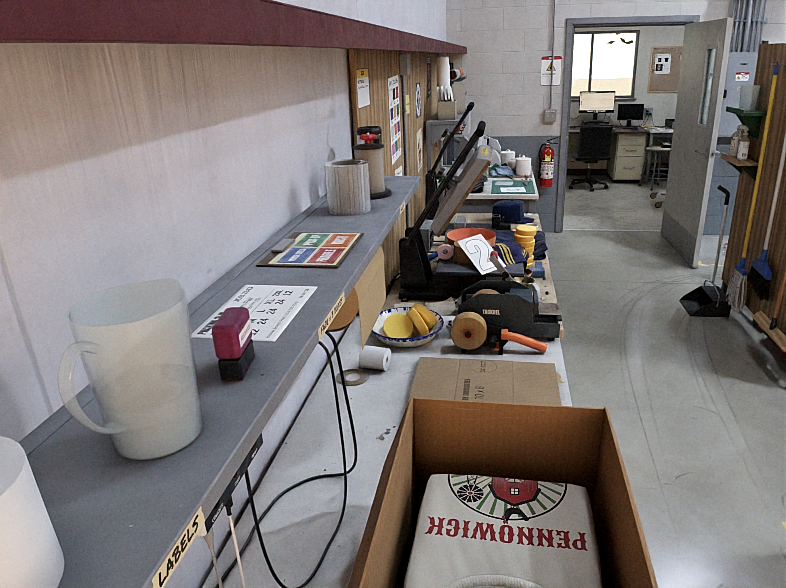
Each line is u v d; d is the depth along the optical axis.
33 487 0.428
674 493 2.449
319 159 1.756
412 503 1.122
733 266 4.056
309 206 1.608
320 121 1.753
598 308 4.275
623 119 8.218
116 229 0.824
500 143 5.869
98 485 0.555
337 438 1.467
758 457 2.626
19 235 0.649
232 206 1.190
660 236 5.842
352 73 2.025
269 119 1.365
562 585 0.818
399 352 1.883
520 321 1.898
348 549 1.126
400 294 2.596
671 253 5.344
